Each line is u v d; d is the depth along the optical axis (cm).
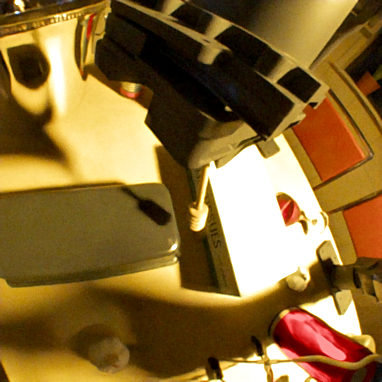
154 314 23.1
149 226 21.7
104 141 31.0
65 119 28.0
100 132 31.4
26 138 25.3
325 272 37.0
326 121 66.9
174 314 24.0
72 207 19.1
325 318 32.6
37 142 25.9
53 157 26.3
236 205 26.9
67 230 17.9
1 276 12.9
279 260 25.8
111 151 30.8
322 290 35.4
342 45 89.7
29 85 16.8
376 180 94.7
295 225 39.8
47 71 16.8
